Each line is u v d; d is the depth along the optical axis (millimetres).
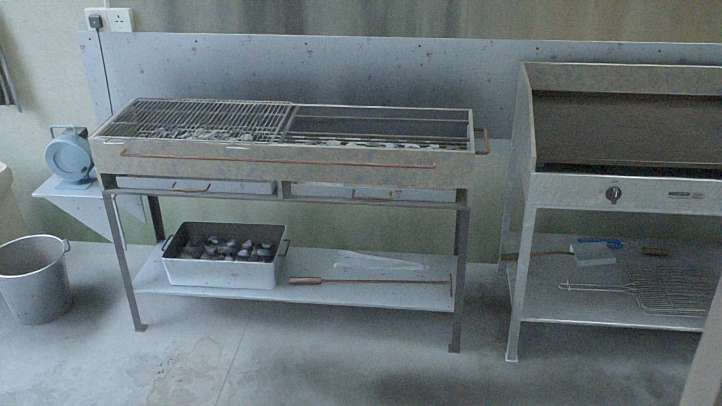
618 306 2361
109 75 2662
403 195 2170
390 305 2385
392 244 2930
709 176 2215
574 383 2316
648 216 2724
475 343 2497
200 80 2630
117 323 2622
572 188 2035
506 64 2461
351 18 2443
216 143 2122
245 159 2090
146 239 3068
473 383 2322
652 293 2373
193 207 2951
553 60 2434
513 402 2246
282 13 2462
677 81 2384
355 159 2096
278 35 2502
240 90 2632
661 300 2386
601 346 2474
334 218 2898
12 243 2663
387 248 2944
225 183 2223
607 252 2622
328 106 2370
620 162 1991
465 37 2432
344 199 2191
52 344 2524
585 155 2043
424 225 2862
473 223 2830
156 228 2728
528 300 2397
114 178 2332
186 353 2473
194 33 2535
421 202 2168
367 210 2859
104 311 2681
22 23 2600
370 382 2333
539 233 2768
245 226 2631
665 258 2605
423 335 2539
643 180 1995
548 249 2668
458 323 2385
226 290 2470
